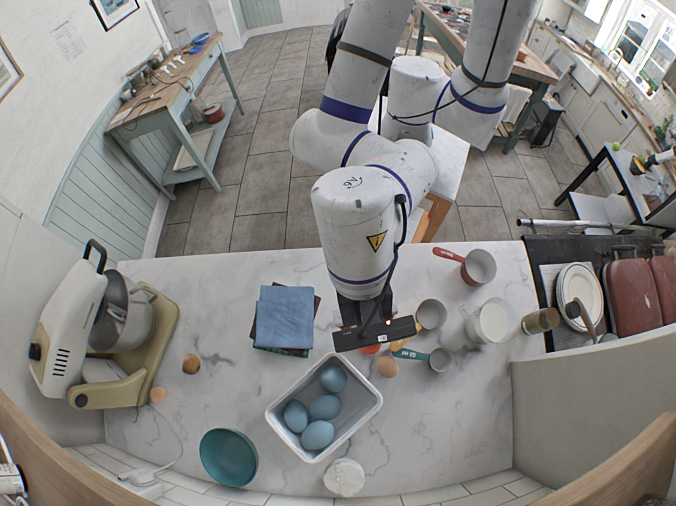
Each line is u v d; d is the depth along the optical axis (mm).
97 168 1059
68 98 684
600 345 320
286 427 487
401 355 547
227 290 650
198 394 549
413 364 572
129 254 1424
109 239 1225
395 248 366
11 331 238
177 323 617
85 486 79
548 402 382
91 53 714
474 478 453
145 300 530
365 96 343
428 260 665
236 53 2928
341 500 437
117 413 508
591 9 1118
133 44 1048
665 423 80
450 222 1734
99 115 978
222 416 531
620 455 92
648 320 476
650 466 64
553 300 600
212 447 477
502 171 1910
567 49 1679
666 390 123
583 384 295
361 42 285
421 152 372
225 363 580
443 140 854
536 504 96
